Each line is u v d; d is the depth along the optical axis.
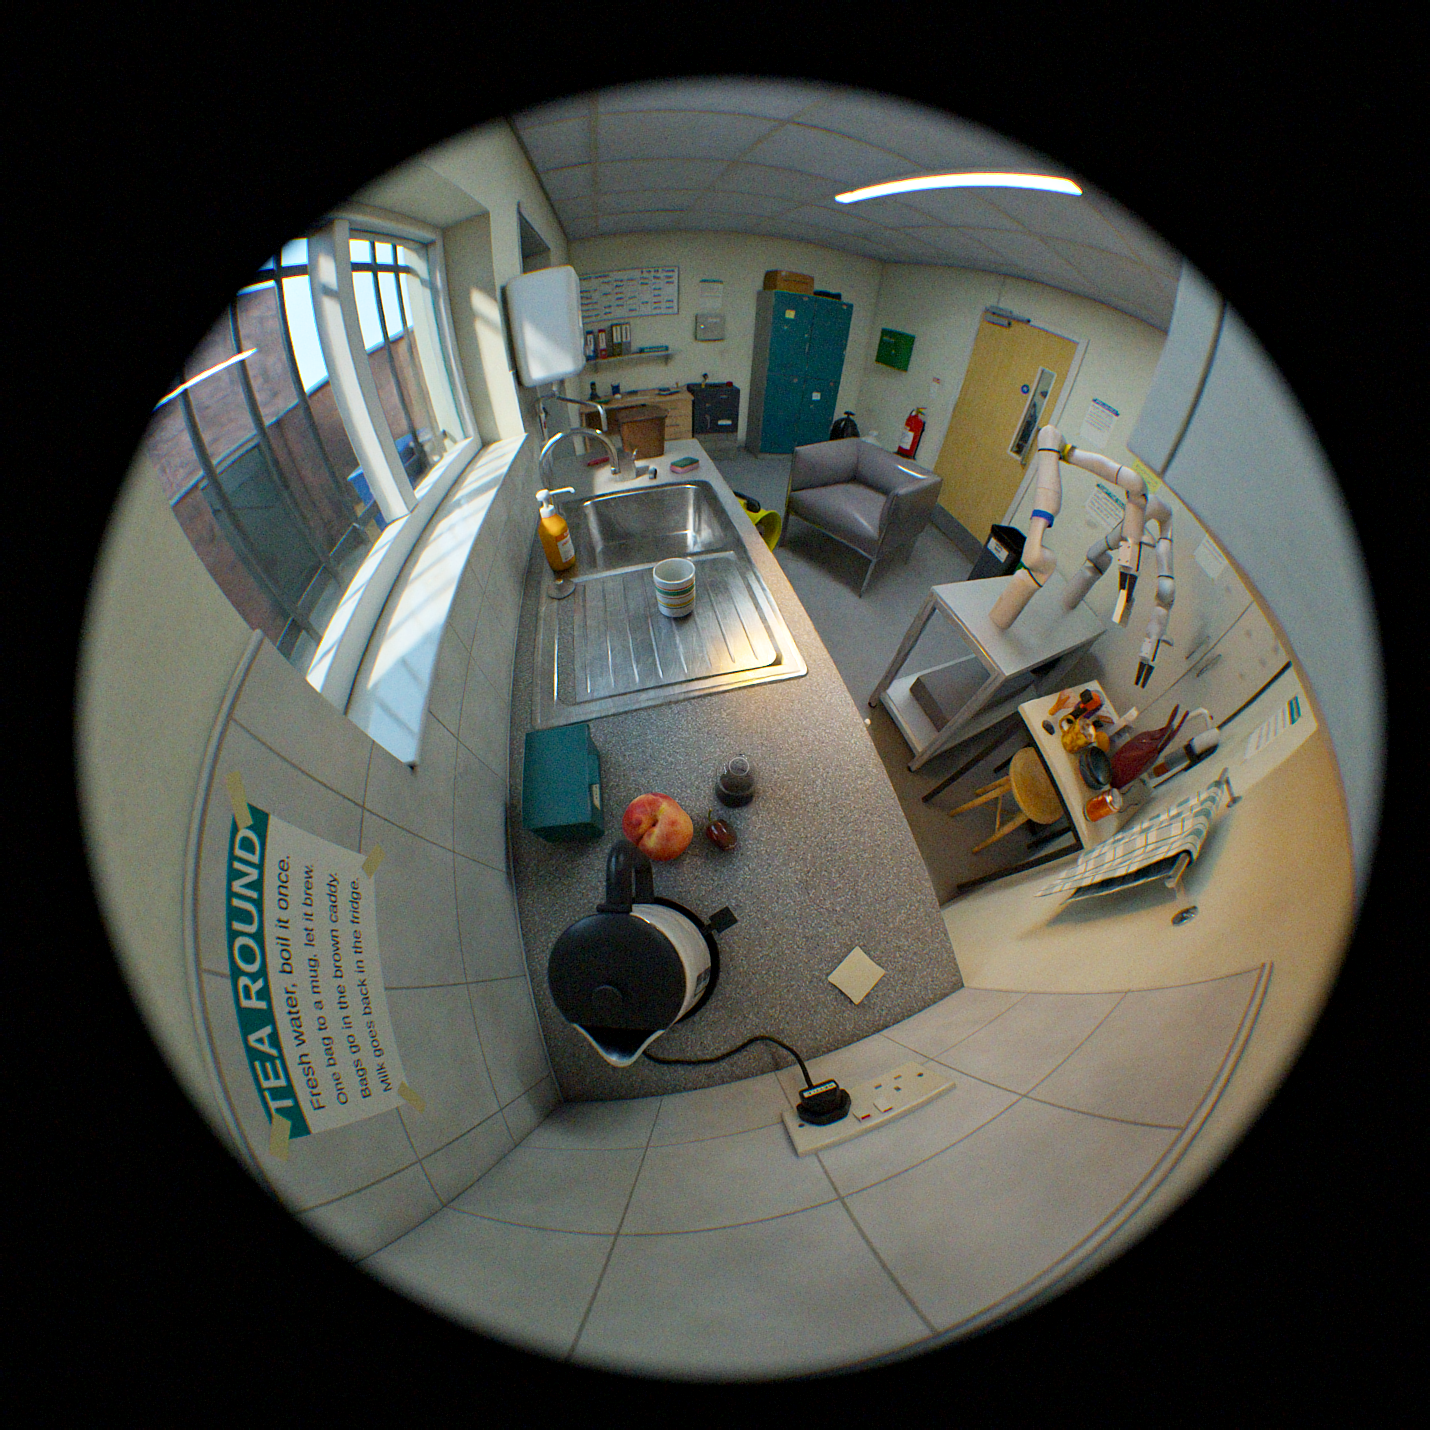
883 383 2.567
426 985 0.221
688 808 0.558
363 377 0.218
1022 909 0.675
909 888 0.505
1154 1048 0.074
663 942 0.275
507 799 0.540
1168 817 0.334
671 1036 0.394
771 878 0.512
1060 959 0.329
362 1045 0.114
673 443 1.285
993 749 1.081
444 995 0.238
